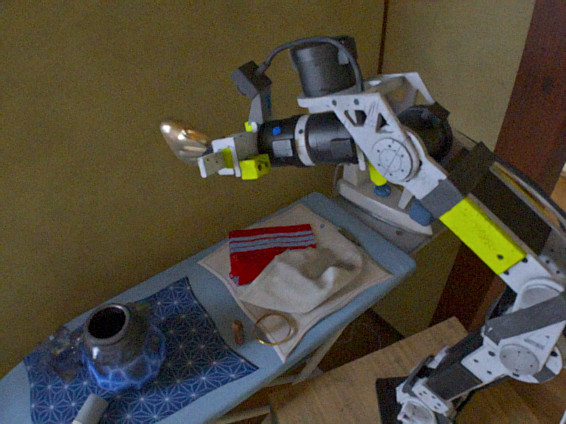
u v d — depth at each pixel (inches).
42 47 20.96
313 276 31.42
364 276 32.14
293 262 31.39
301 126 16.94
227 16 27.63
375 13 36.79
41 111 22.81
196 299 30.68
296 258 31.90
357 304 30.09
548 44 26.52
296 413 26.72
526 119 30.70
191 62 27.82
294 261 31.53
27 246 26.53
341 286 30.60
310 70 14.98
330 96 14.49
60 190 26.26
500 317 13.75
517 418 25.25
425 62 36.63
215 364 26.44
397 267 32.81
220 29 27.85
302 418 26.43
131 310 25.09
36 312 29.62
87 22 21.90
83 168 26.61
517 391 53.14
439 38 34.24
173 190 32.71
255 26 29.53
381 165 14.25
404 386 21.29
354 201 39.58
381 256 33.81
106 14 22.37
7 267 26.18
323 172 44.52
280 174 40.15
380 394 27.18
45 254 27.81
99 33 22.71
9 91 20.94
